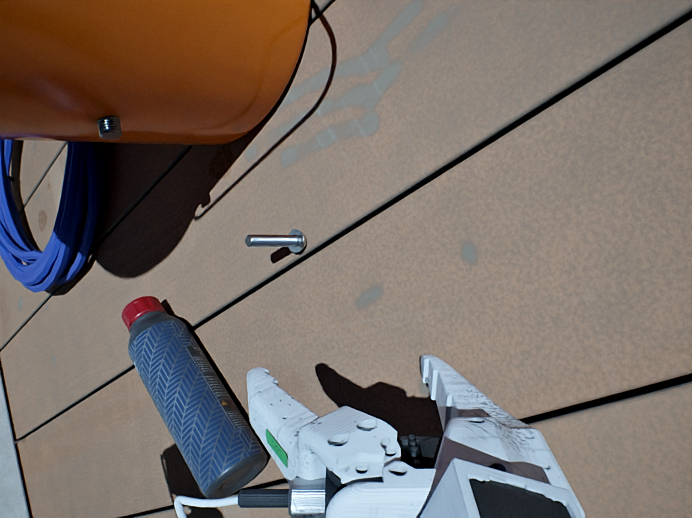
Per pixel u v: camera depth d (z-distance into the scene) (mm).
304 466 146
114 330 515
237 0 275
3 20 197
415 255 288
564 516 103
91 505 571
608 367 227
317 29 327
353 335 319
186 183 425
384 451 129
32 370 666
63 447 613
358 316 316
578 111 231
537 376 248
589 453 234
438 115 276
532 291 248
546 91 239
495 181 257
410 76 286
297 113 341
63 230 493
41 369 645
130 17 234
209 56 280
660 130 211
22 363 689
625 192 220
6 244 592
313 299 339
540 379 247
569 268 236
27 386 681
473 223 266
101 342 534
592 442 233
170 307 448
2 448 700
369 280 309
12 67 215
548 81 239
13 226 618
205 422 352
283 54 319
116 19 230
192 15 257
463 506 96
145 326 395
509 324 256
